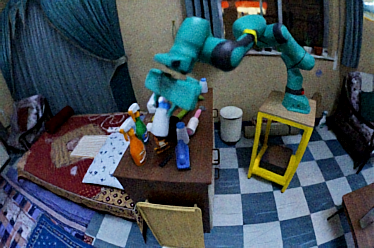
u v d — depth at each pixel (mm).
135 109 744
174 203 762
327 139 1583
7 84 1941
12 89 2005
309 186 1155
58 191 1022
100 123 1746
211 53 459
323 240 691
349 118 1295
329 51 1368
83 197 927
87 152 1310
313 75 1532
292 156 1335
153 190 711
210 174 635
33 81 1935
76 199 992
